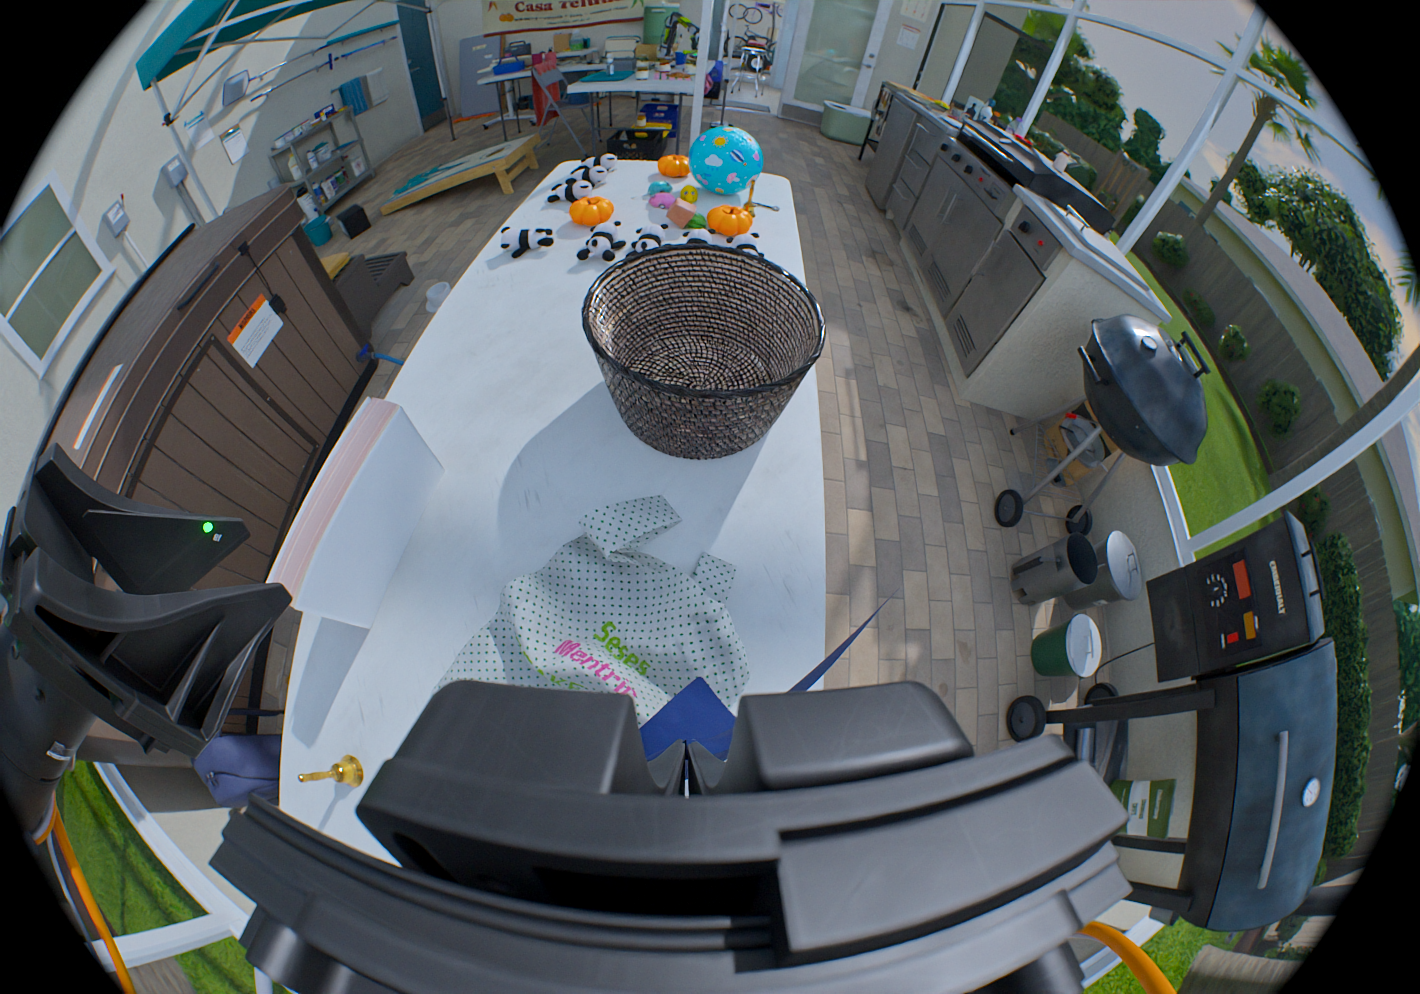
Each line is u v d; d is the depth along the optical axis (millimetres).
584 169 813
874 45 2281
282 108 1184
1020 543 1367
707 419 421
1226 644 411
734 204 830
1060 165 983
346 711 350
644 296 522
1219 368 3323
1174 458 726
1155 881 481
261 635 106
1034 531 1397
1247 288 2419
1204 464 1870
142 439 411
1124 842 618
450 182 1971
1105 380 824
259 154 1270
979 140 1166
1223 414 2478
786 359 533
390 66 1998
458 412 528
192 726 63
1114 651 1158
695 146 723
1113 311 972
